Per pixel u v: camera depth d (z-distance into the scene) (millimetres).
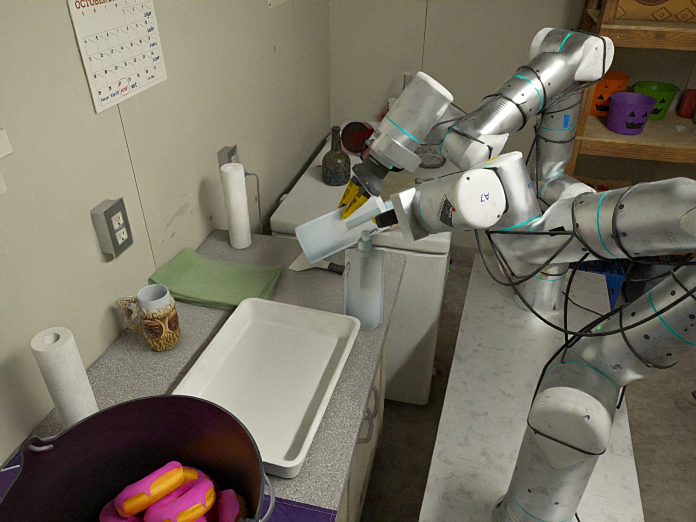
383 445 2096
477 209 847
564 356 892
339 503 927
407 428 2166
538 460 904
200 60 1479
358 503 1576
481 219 851
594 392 824
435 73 2666
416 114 1114
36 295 1005
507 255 934
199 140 1534
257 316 1311
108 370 1173
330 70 2780
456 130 1153
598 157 2703
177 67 1371
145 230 1328
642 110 2142
